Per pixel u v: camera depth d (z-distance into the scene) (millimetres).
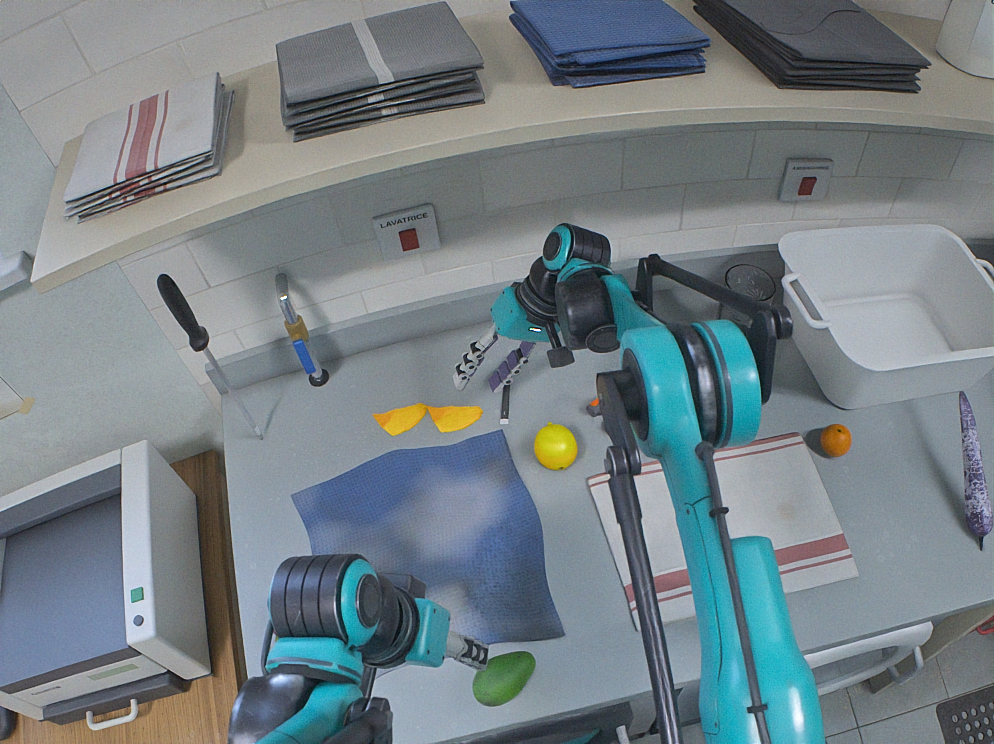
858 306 1115
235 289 995
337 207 896
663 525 1039
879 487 1028
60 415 1131
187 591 1180
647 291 760
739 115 564
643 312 671
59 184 626
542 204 962
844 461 1045
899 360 906
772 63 542
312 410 1157
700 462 504
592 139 852
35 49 520
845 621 982
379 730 437
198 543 1274
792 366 1096
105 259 591
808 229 1059
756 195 979
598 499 1055
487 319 1164
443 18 555
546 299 868
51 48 528
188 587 1188
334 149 576
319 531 1093
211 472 1335
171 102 585
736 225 1044
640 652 1002
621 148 872
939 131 823
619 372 531
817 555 1004
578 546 1050
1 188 681
